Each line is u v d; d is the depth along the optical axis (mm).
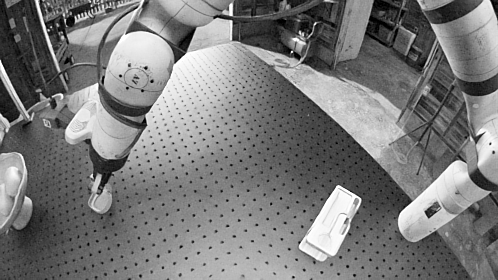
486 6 95
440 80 1440
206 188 459
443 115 1514
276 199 450
